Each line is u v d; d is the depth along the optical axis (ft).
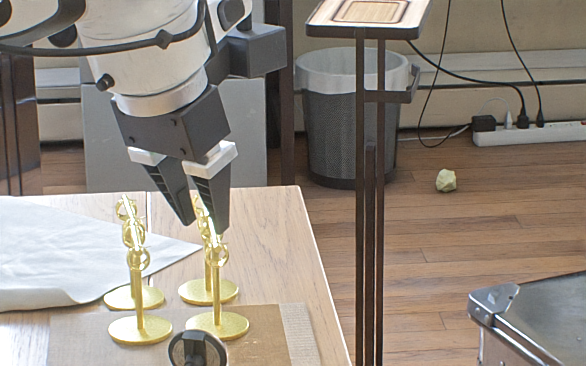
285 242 4.738
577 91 13.416
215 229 3.958
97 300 4.352
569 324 7.149
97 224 4.890
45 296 4.269
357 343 7.980
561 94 13.413
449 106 13.359
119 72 3.611
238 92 11.393
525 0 13.318
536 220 11.510
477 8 13.305
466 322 9.865
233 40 3.866
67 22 3.508
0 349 4.066
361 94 7.515
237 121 11.469
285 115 11.691
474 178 12.390
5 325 4.205
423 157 12.889
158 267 4.558
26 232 4.834
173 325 4.158
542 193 12.047
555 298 7.424
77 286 4.435
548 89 13.386
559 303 7.369
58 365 3.942
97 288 4.413
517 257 10.852
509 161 12.765
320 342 4.080
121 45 3.457
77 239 4.773
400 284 10.443
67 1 3.461
